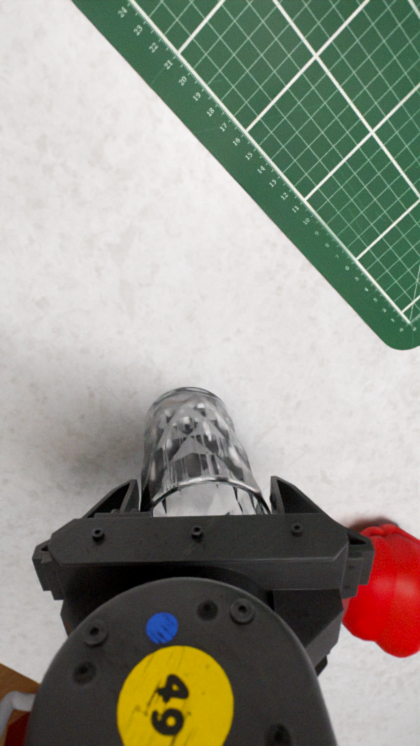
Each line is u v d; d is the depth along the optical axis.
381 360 0.345
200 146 0.274
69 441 0.343
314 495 0.390
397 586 0.356
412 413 0.368
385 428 0.370
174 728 0.099
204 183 0.282
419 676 0.509
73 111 0.260
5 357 0.312
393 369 0.350
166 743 0.097
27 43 0.245
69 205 0.279
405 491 0.399
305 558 0.181
